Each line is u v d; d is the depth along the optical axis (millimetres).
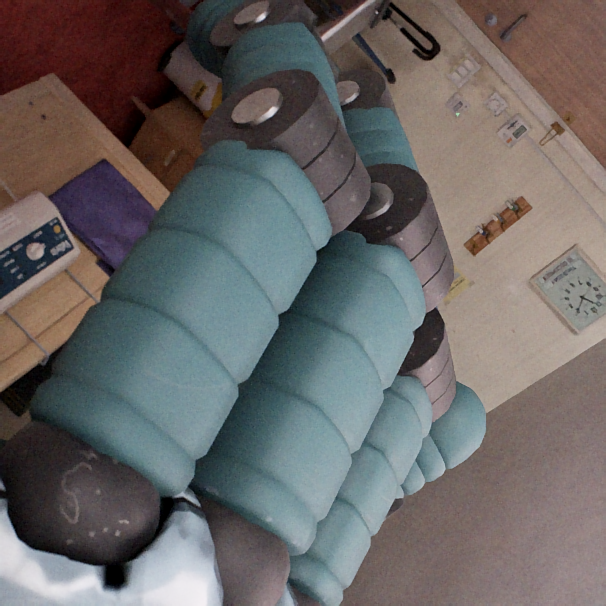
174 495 60
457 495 3577
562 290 3592
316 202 68
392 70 3218
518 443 3499
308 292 77
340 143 70
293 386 72
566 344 3802
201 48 89
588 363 3610
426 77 3194
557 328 3763
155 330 56
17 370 1438
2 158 1605
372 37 3151
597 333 3708
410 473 111
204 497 68
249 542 67
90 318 57
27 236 1476
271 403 71
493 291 3750
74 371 55
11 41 2015
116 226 1735
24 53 2136
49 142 1718
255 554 67
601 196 3283
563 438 3150
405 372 94
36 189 1643
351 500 87
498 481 3326
